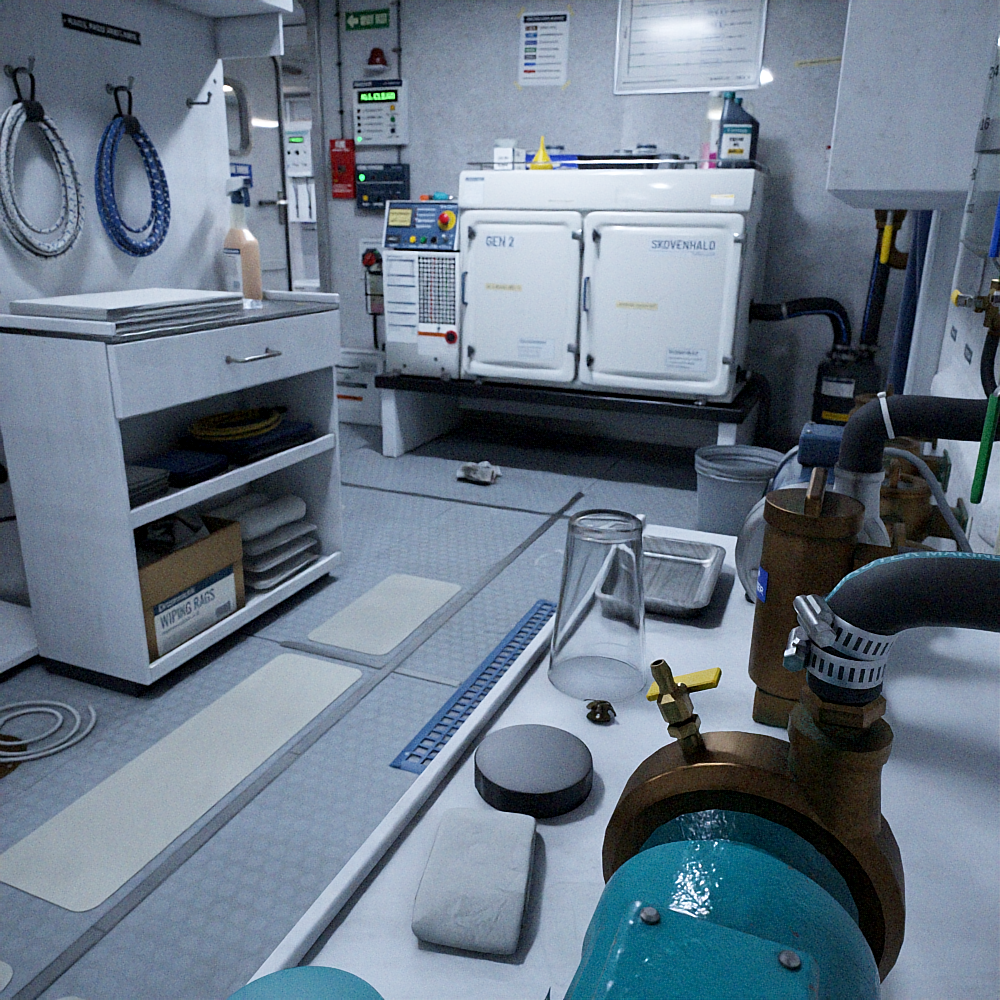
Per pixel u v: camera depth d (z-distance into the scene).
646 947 0.258
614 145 3.545
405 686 1.812
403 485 3.174
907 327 2.581
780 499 0.652
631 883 0.342
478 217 3.085
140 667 1.708
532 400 3.196
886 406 0.724
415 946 0.474
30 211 1.652
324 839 1.363
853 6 1.005
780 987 0.245
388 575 2.373
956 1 0.966
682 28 3.319
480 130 3.746
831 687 0.351
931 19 0.980
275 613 2.136
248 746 1.596
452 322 3.267
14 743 1.585
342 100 3.957
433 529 2.730
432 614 2.141
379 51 3.752
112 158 1.757
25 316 1.568
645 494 3.114
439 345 3.315
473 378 3.312
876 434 0.731
